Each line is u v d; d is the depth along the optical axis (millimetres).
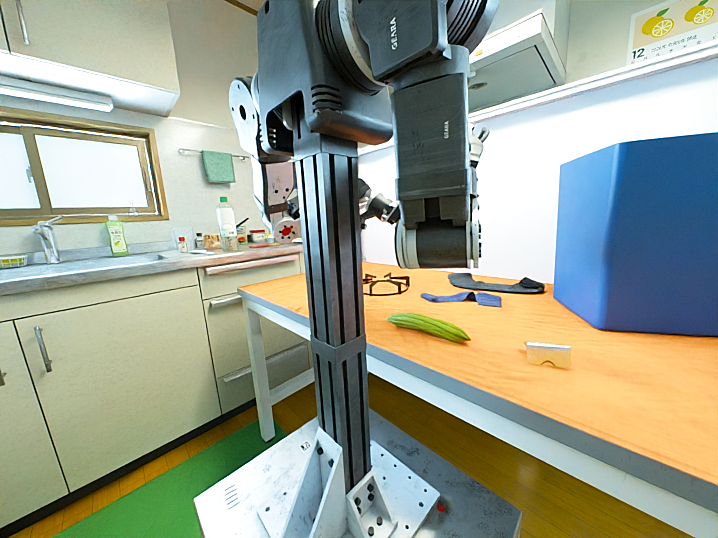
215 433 1210
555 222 836
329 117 256
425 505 440
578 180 577
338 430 381
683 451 257
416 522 416
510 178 905
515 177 894
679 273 463
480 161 965
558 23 1103
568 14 1236
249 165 1776
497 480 934
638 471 261
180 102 1470
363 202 637
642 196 455
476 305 702
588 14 1221
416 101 215
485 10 203
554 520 800
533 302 703
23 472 782
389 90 2084
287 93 284
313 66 249
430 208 265
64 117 1160
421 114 217
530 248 898
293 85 274
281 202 511
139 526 831
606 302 508
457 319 616
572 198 605
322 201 319
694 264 454
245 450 1105
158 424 1027
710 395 329
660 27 1073
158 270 961
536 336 513
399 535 400
